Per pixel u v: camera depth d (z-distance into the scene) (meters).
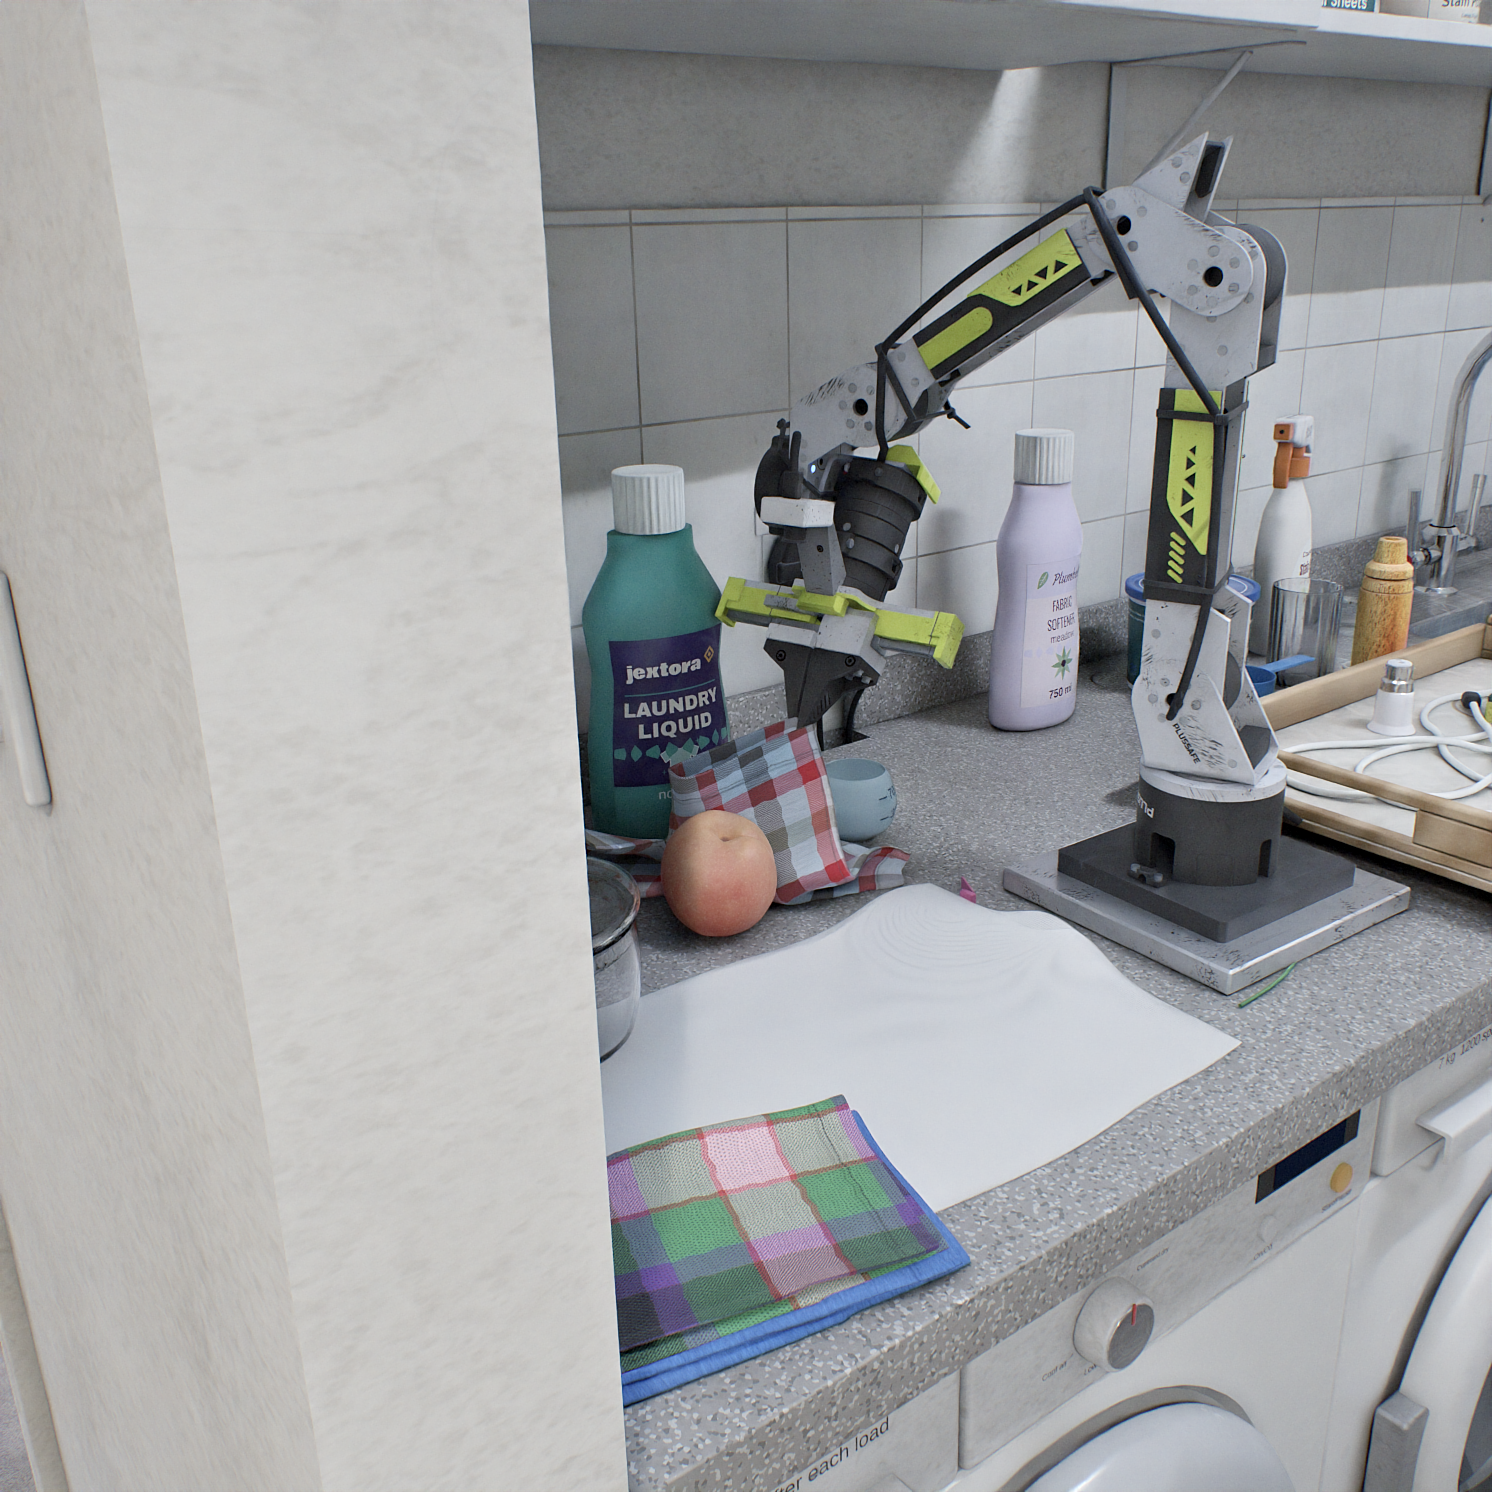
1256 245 0.834
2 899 0.704
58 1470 1.221
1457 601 1.735
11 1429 1.745
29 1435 1.198
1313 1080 0.793
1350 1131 0.930
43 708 0.498
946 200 1.279
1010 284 0.910
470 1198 0.422
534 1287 0.446
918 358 0.963
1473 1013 0.892
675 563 1.049
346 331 0.335
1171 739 0.945
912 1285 0.644
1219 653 0.916
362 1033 0.386
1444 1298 1.080
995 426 1.378
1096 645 1.538
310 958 0.371
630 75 1.065
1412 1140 0.994
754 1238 0.656
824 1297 0.628
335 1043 0.382
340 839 0.367
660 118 1.089
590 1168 0.447
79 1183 0.709
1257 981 0.896
